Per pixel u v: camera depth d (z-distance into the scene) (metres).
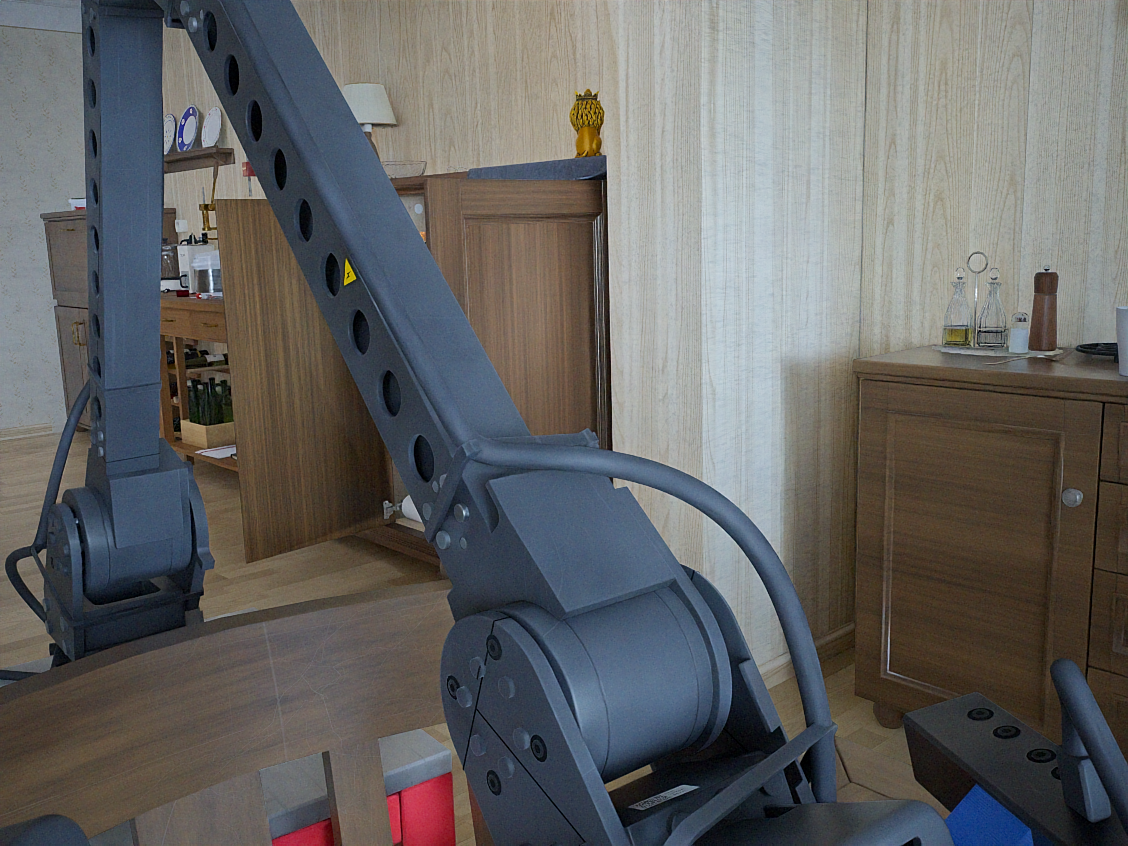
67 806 0.510
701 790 0.275
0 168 6.006
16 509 4.547
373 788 0.618
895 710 2.341
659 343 2.378
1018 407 1.983
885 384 2.185
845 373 2.673
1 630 3.129
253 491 3.194
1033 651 2.038
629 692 0.286
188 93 5.428
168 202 5.813
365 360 0.359
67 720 0.505
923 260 2.538
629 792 0.303
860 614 2.311
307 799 0.642
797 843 0.241
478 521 0.316
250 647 0.567
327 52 4.386
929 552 2.173
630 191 2.378
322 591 3.382
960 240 2.462
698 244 2.253
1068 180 2.265
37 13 6.044
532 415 2.496
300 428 3.296
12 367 6.166
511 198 2.365
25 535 4.138
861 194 2.629
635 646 0.293
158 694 0.537
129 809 0.533
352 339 0.368
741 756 0.311
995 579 2.074
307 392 3.301
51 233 6.083
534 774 0.280
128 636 0.703
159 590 0.728
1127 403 1.830
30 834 0.206
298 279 3.236
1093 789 0.281
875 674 2.305
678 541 2.422
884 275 2.621
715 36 2.200
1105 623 1.920
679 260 2.299
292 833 0.638
